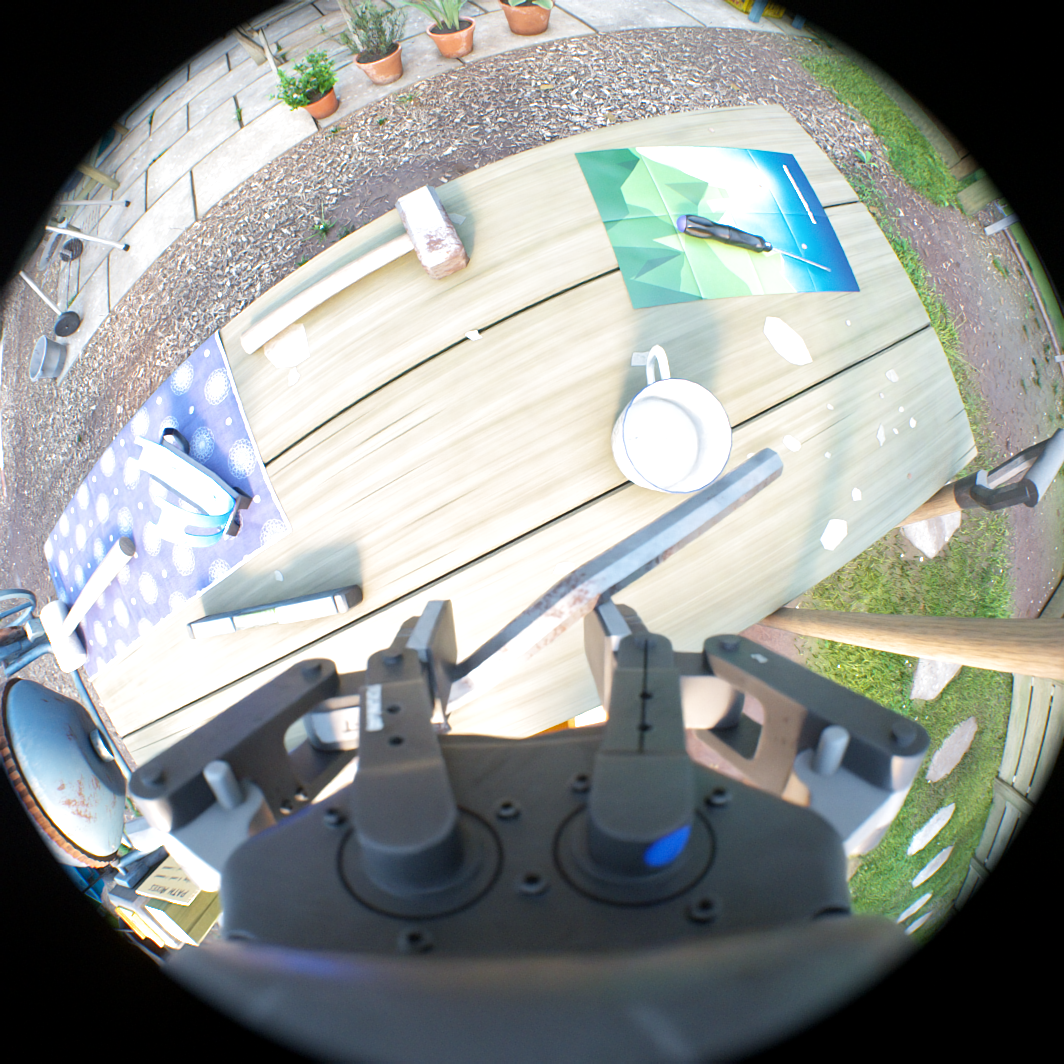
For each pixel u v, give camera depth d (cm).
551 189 38.6
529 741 7.0
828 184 36.3
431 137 110.1
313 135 111.2
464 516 42.2
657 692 7.0
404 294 40.4
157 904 28.3
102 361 121.4
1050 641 7.5
